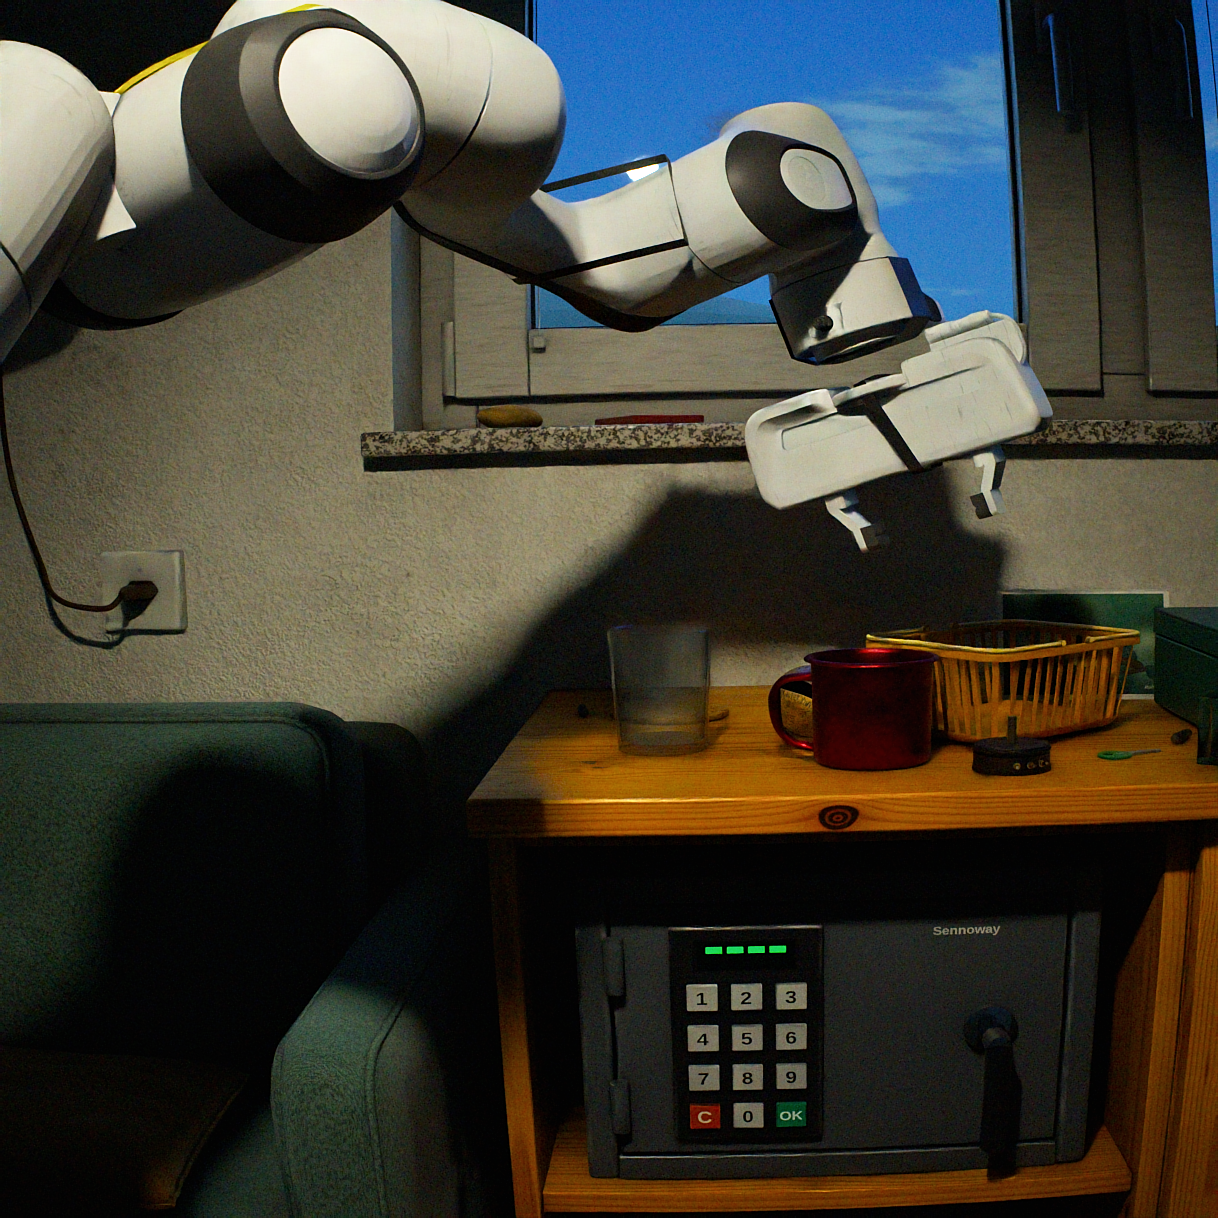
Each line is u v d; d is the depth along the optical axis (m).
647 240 0.893
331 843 1.161
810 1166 1.050
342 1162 0.848
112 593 1.399
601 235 0.910
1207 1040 0.978
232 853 1.139
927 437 0.955
